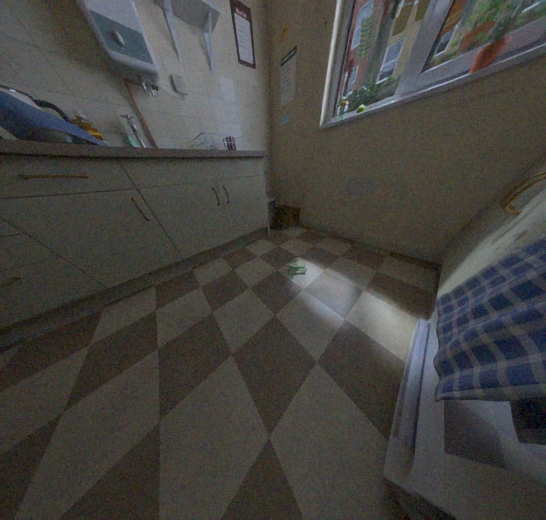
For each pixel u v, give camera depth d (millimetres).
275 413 466
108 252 788
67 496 392
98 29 707
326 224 1615
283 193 1958
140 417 486
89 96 842
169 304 889
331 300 826
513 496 175
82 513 371
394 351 591
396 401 474
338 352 599
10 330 737
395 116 895
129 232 808
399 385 505
